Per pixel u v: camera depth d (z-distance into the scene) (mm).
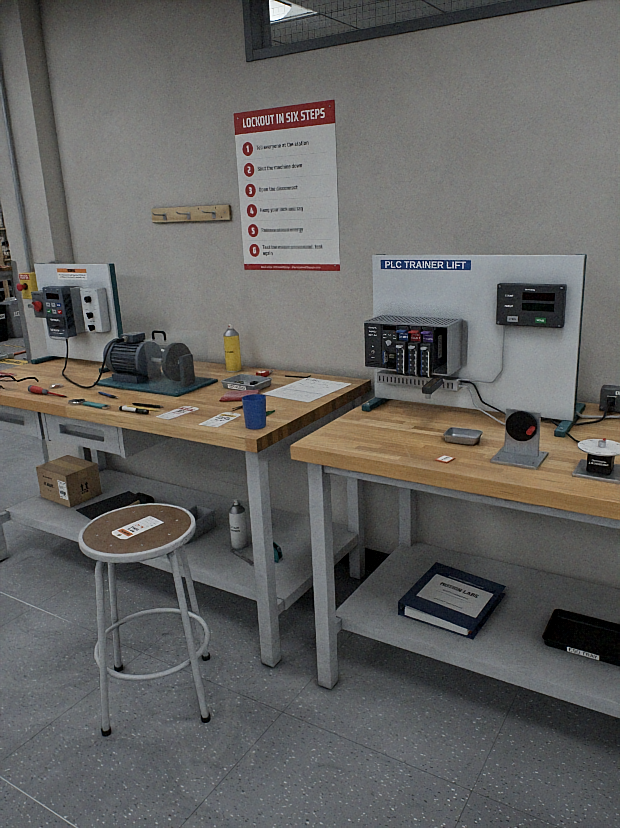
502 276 1980
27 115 3116
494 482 1650
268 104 2568
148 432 2270
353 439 1981
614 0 1897
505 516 2510
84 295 2951
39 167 3167
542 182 2130
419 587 2282
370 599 2312
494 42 2093
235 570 2539
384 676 2259
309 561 2578
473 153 2218
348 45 2341
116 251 3207
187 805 1801
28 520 3075
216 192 2807
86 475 3199
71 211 3297
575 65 1993
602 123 1997
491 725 2025
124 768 1931
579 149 2048
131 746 2011
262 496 2138
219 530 2860
